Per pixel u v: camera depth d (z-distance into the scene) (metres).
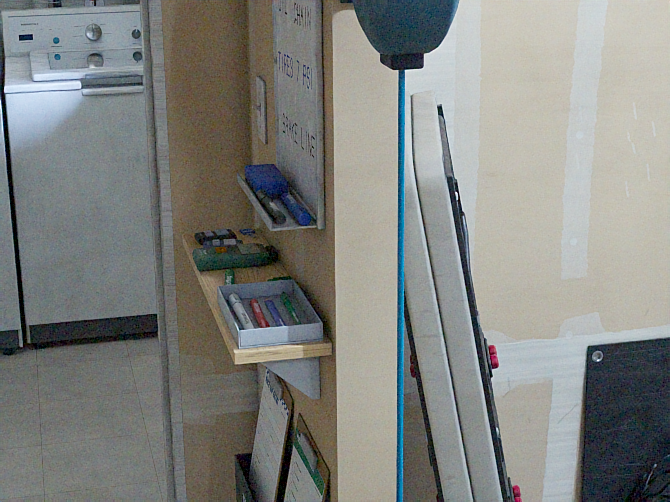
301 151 2.031
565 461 2.957
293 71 2.041
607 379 2.908
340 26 1.798
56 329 4.452
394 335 1.958
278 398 2.388
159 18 2.450
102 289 4.432
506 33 2.619
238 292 2.132
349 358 1.951
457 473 2.131
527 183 2.729
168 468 2.788
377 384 1.975
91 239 4.371
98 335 4.494
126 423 3.893
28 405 4.024
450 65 2.612
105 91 4.229
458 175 2.687
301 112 2.007
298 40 1.985
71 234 4.350
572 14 2.640
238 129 2.548
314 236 2.029
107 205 4.349
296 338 1.954
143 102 4.275
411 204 1.995
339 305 1.922
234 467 2.765
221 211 2.590
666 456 2.958
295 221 1.970
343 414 1.977
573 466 2.966
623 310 2.875
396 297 1.940
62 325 4.453
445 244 2.016
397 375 1.785
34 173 4.260
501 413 2.880
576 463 2.965
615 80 2.706
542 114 2.690
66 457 3.684
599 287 2.843
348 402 1.973
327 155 1.892
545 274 2.802
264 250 2.314
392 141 1.865
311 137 1.950
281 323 2.010
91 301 4.435
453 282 2.034
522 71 2.652
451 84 2.624
